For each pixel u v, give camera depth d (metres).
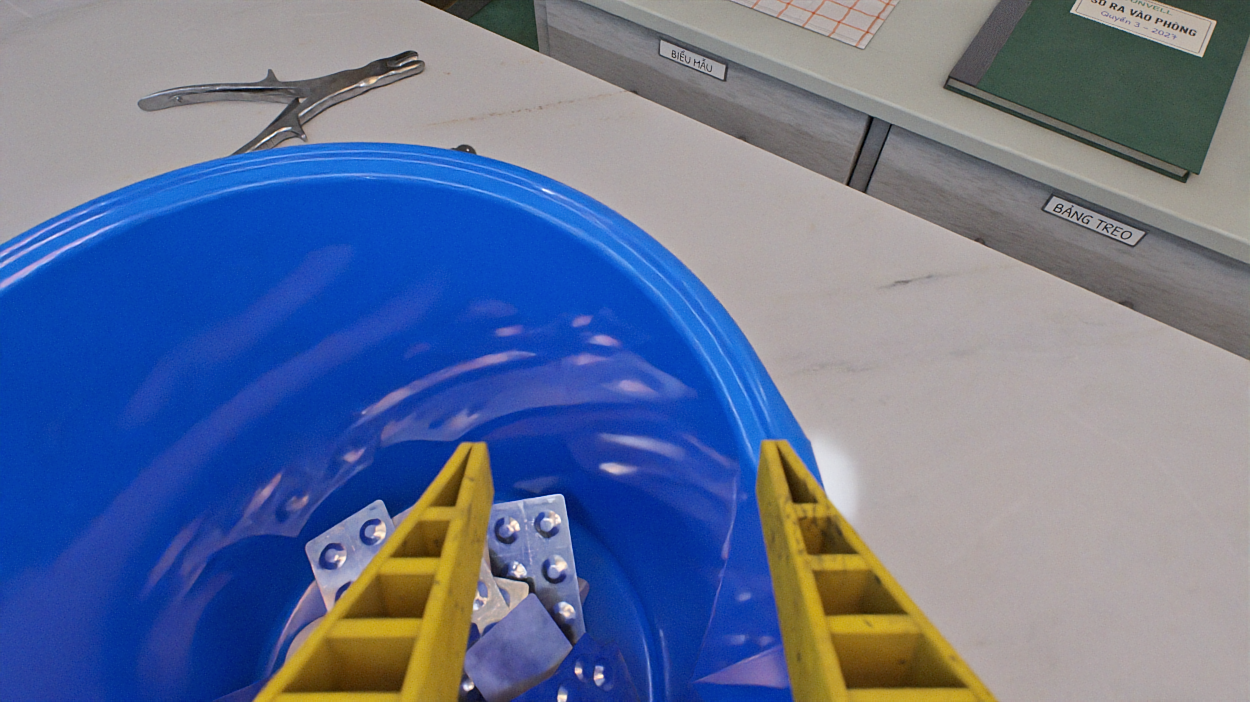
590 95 0.659
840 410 0.487
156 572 0.310
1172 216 0.545
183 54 0.689
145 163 0.611
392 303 0.296
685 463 0.247
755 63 0.654
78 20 0.718
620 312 0.239
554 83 0.668
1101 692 0.395
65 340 0.239
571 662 0.365
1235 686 0.396
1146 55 0.624
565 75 0.674
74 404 0.252
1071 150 0.578
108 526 0.281
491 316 0.294
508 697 0.351
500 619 0.370
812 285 0.543
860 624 0.089
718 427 0.205
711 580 0.239
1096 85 0.602
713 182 0.600
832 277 0.547
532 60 0.685
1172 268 0.583
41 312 0.229
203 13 0.724
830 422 0.482
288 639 0.402
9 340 0.225
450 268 0.275
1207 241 0.544
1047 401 0.491
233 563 0.356
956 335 0.519
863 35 0.656
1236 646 0.407
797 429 0.190
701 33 0.664
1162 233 0.567
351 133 0.631
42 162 0.611
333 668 0.091
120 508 0.284
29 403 0.238
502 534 0.390
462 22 0.717
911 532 0.442
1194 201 0.549
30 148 0.621
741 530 0.201
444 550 0.100
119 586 0.292
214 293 0.265
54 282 0.227
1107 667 0.401
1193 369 0.504
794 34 0.659
